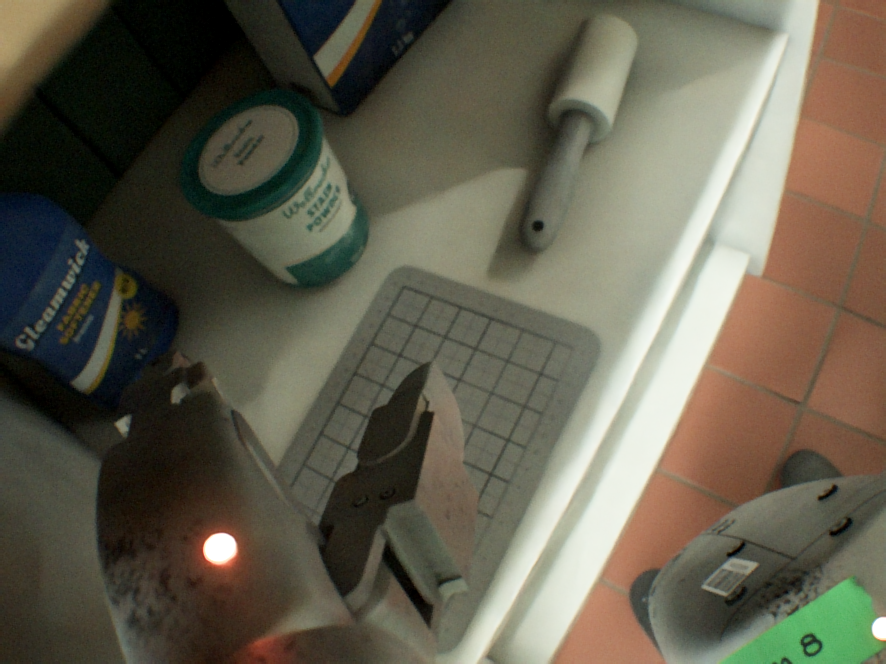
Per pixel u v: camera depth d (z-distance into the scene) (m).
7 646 0.169
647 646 0.763
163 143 0.695
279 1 0.506
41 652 0.180
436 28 0.657
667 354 0.858
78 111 0.632
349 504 0.141
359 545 0.126
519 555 0.426
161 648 0.095
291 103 0.474
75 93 0.621
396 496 0.136
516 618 0.770
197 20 0.708
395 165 0.590
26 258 0.419
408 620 0.119
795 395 0.839
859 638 0.136
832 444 0.800
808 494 0.202
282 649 0.083
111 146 0.684
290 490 0.155
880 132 0.961
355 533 0.130
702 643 0.170
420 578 0.135
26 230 0.417
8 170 0.591
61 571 0.254
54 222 0.436
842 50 1.045
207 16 0.717
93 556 0.299
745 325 0.898
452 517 0.148
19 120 0.580
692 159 0.516
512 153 0.563
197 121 0.694
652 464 0.805
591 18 0.542
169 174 0.669
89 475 0.452
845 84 1.016
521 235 0.489
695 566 0.223
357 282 0.548
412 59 0.645
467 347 0.494
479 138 0.579
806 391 0.839
